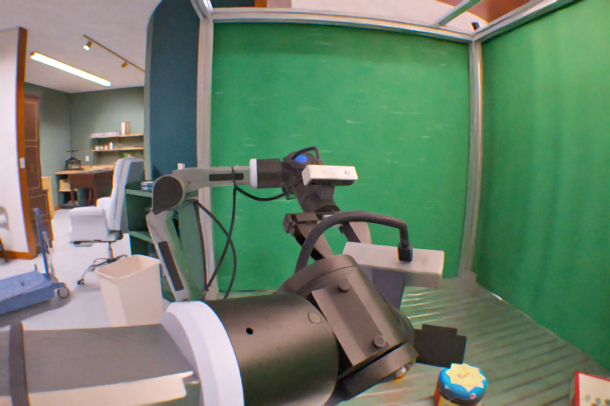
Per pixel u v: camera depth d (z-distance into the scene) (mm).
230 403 80
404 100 1041
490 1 2174
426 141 1073
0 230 2824
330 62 994
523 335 707
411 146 1068
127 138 6583
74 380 62
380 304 153
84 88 5946
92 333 87
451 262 1155
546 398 471
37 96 3032
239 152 1010
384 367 124
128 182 2322
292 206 1055
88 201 6438
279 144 1016
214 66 956
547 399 467
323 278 155
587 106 593
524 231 845
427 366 642
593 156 589
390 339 135
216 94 971
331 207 505
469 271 1119
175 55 2469
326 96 1010
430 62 1031
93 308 2090
